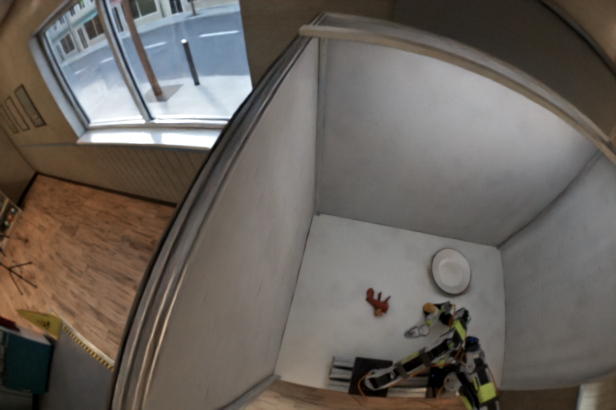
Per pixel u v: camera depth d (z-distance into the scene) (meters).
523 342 0.789
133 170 1.875
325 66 0.661
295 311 1.136
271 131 0.379
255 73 0.943
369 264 1.257
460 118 0.689
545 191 0.771
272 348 0.821
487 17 0.457
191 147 1.388
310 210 1.254
